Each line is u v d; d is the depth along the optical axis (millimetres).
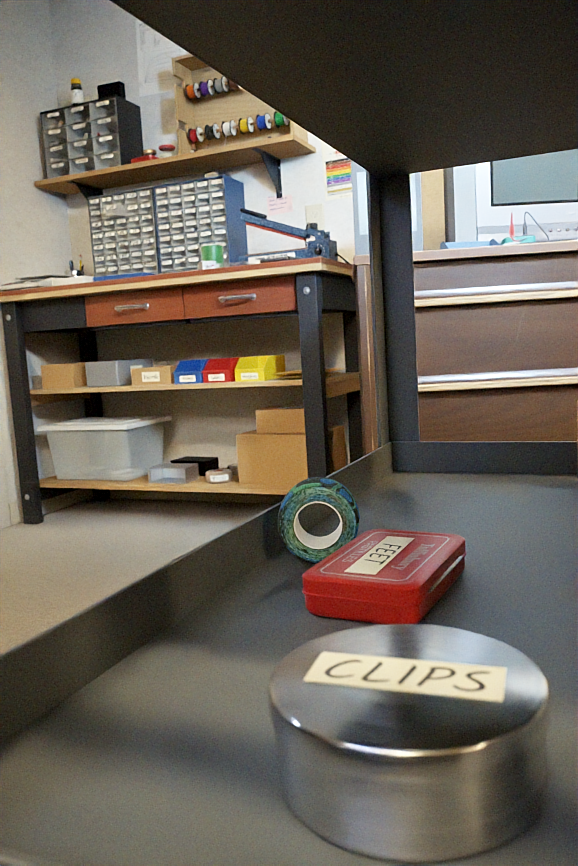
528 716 191
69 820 210
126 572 2051
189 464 2608
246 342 2789
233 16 338
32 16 2850
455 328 1631
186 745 246
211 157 2557
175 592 357
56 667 279
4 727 255
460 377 1642
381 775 180
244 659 311
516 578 392
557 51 405
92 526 2629
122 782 227
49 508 2907
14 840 202
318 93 450
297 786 200
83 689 292
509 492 603
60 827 207
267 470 2425
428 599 345
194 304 2366
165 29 348
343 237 2584
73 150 2816
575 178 1813
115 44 2840
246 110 2650
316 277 2155
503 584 384
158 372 2528
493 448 688
